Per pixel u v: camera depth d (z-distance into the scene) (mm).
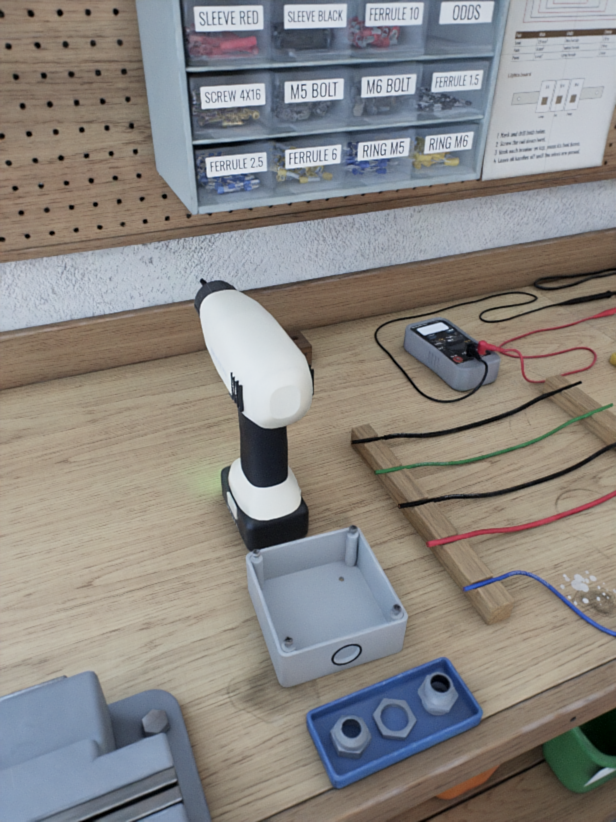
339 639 456
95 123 645
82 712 376
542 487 644
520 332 900
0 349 738
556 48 802
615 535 593
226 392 771
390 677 462
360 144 611
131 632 503
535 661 488
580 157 909
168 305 799
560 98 845
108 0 592
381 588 510
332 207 802
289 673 457
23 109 615
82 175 667
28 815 285
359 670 480
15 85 600
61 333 756
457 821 971
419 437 694
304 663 456
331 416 735
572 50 812
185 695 462
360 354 846
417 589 541
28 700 383
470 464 671
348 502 623
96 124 646
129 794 292
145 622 511
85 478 645
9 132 619
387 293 916
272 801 406
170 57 528
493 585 518
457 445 696
